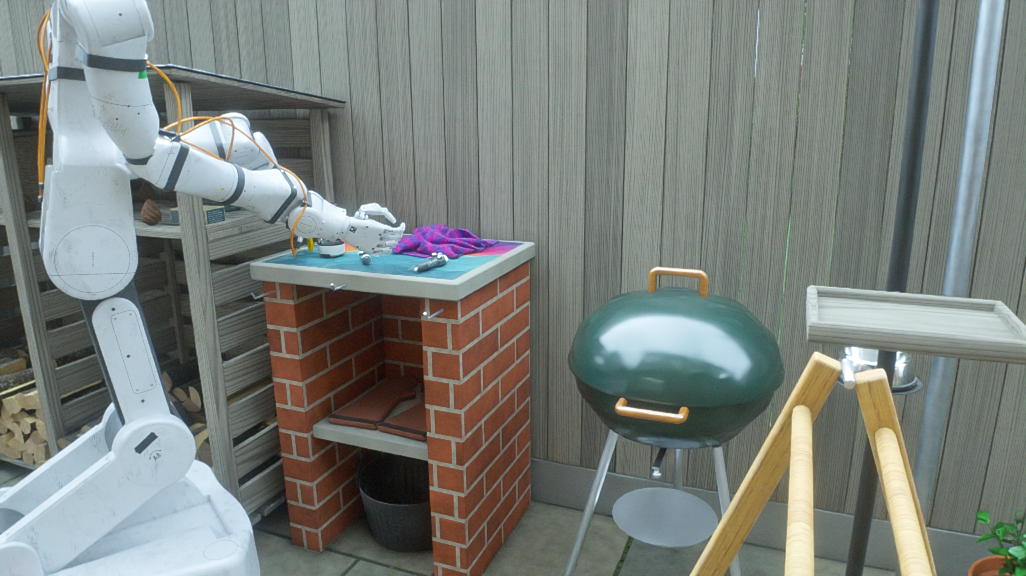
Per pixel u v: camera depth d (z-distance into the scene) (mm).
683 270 1484
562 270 2000
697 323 1375
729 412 1345
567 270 1994
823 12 1596
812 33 1616
